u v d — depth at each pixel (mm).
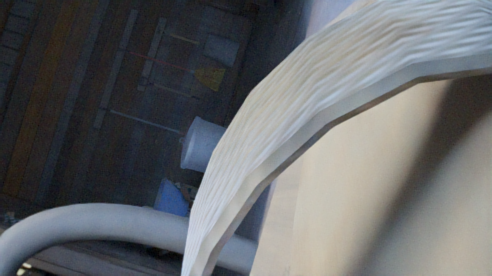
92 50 9430
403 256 110
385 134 137
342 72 97
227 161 111
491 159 91
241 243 627
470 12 100
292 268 174
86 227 603
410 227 111
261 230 5084
